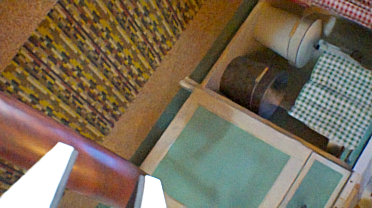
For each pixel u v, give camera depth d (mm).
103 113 1896
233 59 2371
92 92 1784
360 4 2206
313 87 2053
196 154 2098
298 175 1967
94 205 2153
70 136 292
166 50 2058
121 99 1952
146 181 156
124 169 325
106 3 1632
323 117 2002
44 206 126
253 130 2070
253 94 2260
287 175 1957
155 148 2148
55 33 1506
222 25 2365
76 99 1729
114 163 315
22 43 1422
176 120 2178
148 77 2039
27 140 272
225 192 2000
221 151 2075
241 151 2053
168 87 2216
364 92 1990
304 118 2019
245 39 2391
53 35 1503
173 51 2114
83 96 1753
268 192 1951
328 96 2018
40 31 1452
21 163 278
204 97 2189
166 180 2084
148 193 151
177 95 2291
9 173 1613
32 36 1437
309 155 1972
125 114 2032
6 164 1583
